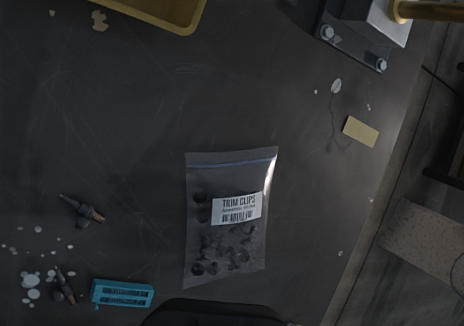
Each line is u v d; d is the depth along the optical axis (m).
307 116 0.461
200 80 0.376
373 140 0.536
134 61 0.336
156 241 0.395
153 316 0.106
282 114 0.440
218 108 0.395
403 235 2.128
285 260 0.505
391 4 0.412
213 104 0.391
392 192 2.190
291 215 0.489
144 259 0.392
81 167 0.333
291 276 0.521
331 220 0.533
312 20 0.429
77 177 0.333
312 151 0.480
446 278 1.837
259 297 0.498
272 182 0.458
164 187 0.384
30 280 0.327
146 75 0.346
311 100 0.458
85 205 0.335
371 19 0.407
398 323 2.742
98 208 0.352
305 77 0.444
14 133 0.292
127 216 0.370
